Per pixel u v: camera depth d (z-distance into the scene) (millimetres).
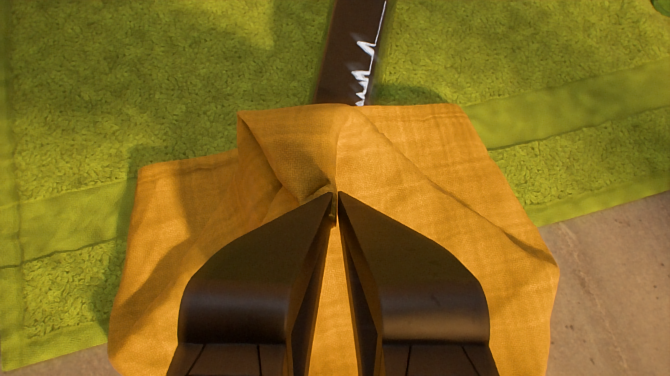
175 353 69
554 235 202
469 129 204
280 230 101
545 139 216
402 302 71
